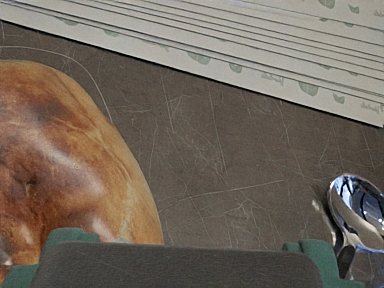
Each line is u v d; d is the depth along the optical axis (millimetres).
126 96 592
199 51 642
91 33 589
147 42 616
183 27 635
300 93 694
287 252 101
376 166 725
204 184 608
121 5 605
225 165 625
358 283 168
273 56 684
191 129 617
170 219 580
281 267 96
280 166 658
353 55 739
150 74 611
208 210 602
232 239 606
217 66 649
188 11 640
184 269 95
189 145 611
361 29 754
